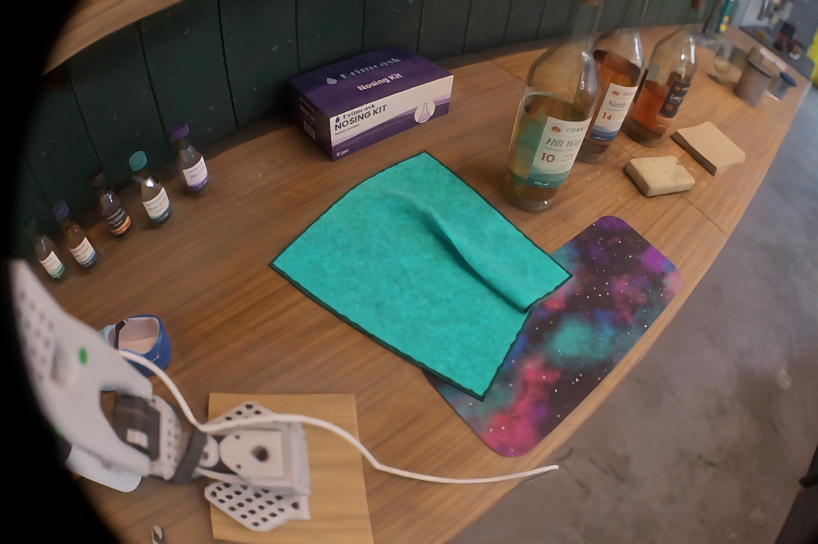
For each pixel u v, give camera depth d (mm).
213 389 314
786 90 1216
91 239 376
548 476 1132
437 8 641
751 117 890
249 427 230
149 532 203
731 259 1864
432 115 600
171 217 424
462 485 304
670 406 1323
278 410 304
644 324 429
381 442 318
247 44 458
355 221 460
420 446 321
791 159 2854
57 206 279
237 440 220
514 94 693
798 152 3016
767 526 979
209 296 372
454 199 504
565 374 381
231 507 229
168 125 443
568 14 883
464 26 713
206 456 209
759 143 796
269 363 343
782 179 2558
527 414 351
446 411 345
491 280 423
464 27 715
